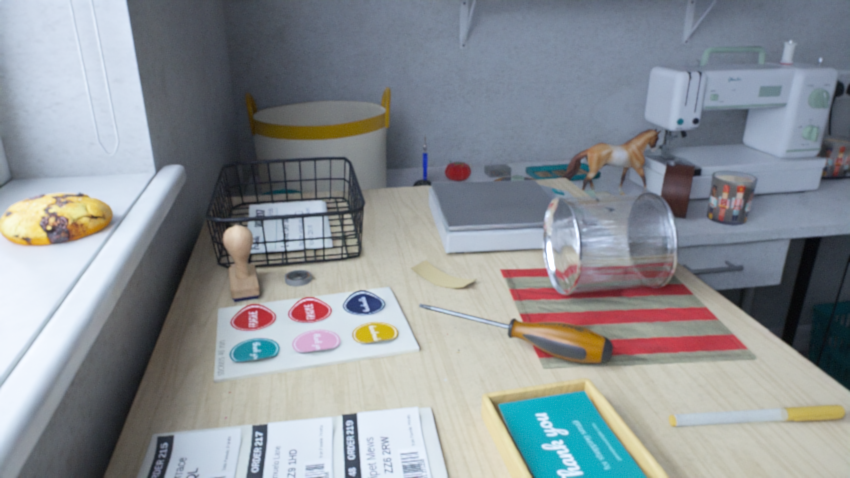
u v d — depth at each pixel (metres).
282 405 0.511
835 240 2.034
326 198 0.979
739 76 1.335
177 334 0.613
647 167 1.443
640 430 0.484
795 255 2.026
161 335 0.611
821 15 1.725
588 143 1.738
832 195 1.443
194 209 0.935
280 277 0.730
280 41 1.487
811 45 1.754
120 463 0.450
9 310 0.419
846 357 1.911
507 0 1.551
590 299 0.678
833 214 1.327
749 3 1.673
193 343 0.598
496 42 1.585
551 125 1.697
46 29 0.644
